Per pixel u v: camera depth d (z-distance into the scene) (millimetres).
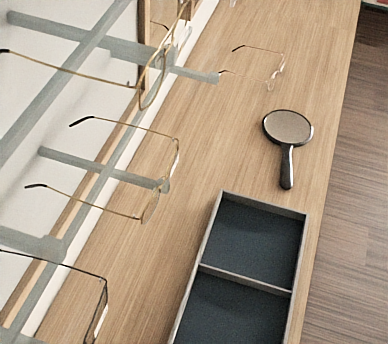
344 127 2328
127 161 1008
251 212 952
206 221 939
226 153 1057
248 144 1079
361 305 1739
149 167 1016
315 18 1427
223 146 1070
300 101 1185
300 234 927
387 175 2149
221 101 1164
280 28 1381
